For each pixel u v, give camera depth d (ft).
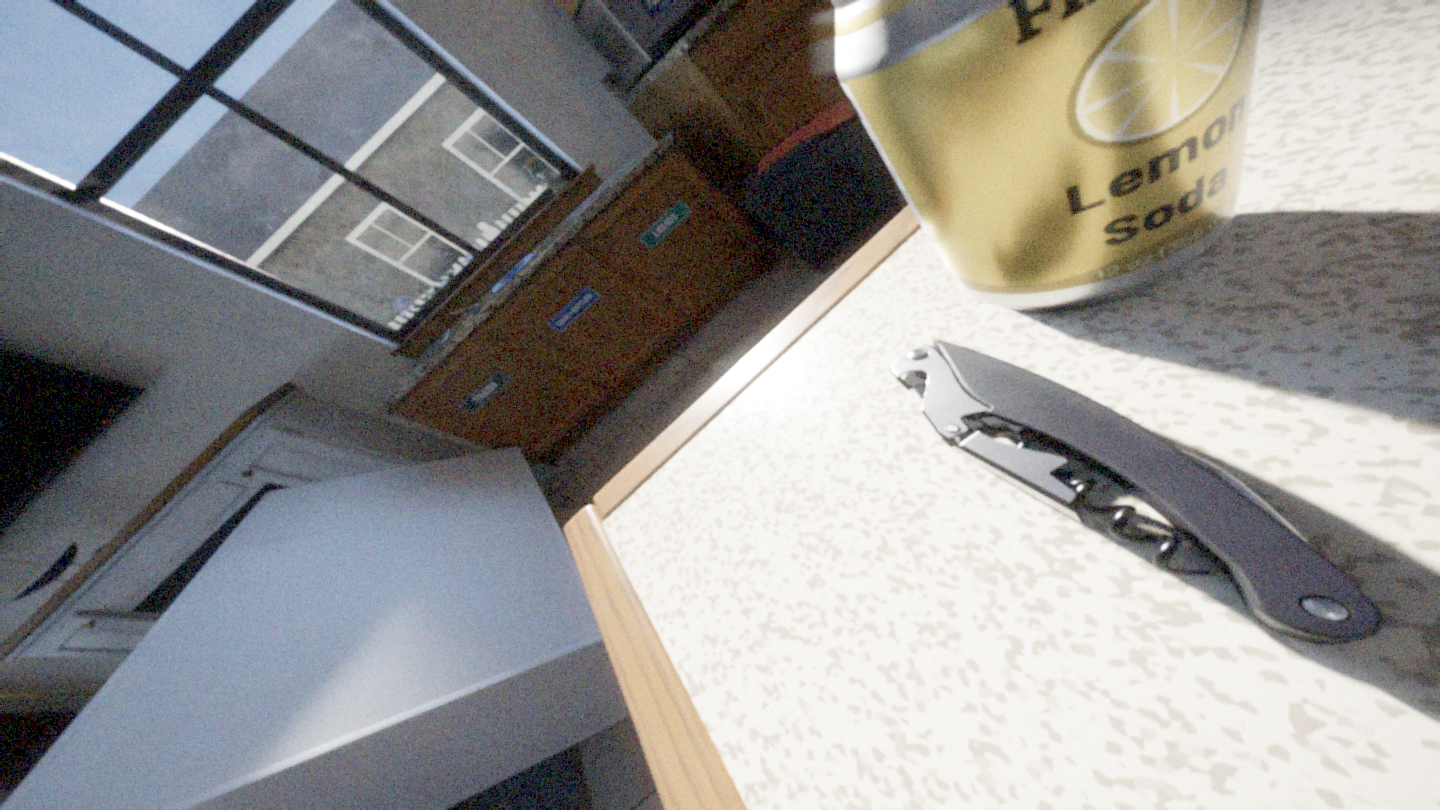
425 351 5.749
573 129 5.647
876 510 0.433
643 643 0.500
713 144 5.351
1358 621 0.204
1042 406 0.355
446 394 5.057
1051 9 0.225
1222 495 0.258
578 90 5.463
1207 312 0.366
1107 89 0.254
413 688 2.262
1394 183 0.344
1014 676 0.296
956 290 0.558
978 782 0.275
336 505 4.198
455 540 3.573
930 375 0.448
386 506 4.156
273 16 4.464
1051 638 0.297
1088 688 0.272
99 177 4.500
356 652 2.494
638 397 6.096
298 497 4.378
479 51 4.920
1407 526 0.239
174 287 4.890
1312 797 0.207
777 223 4.558
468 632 2.620
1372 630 0.200
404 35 4.856
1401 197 0.335
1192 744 0.236
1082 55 0.240
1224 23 0.237
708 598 0.488
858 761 0.317
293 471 5.290
